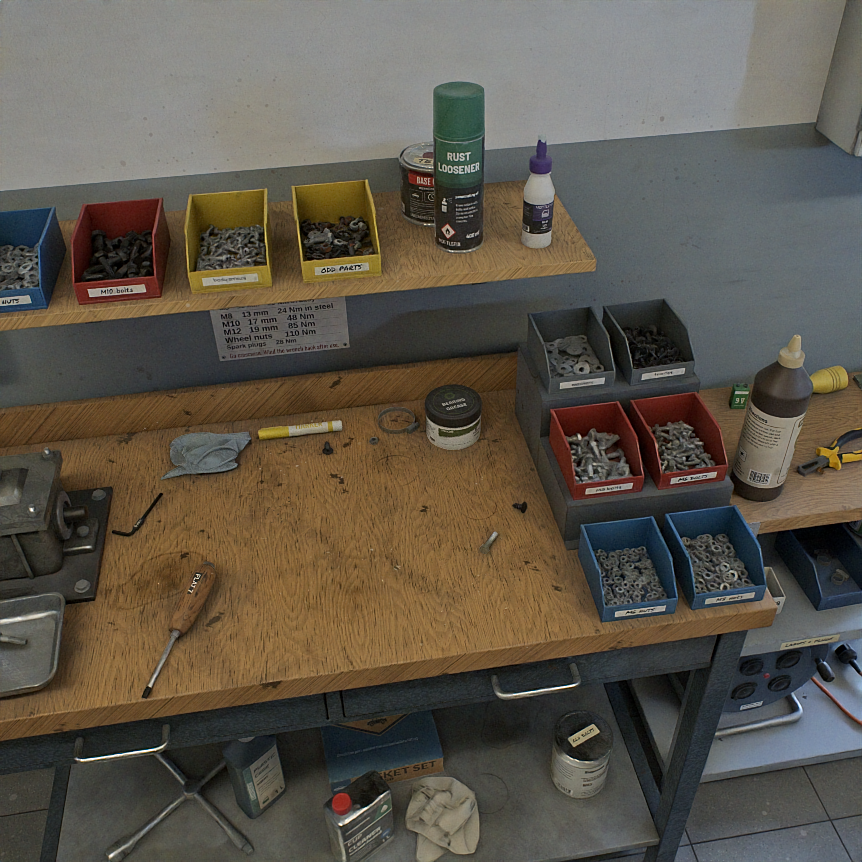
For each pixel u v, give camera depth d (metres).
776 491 1.409
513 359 1.518
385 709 1.237
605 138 1.329
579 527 1.266
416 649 1.143
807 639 1.611
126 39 1.143
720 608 1.184
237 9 1.141
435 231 1.181
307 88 1.216
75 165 1.231
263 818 1.680
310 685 1.127
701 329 1.580
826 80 1.326
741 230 1.466
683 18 1.238
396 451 1.440
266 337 1.446
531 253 1.172
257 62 1.185
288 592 1.220
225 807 1.698
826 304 1.590
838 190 1.448
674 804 1.547
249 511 1.341
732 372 1.654
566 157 1.338
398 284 1.134
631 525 1.232
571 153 1.335
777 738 1.928
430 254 1.176
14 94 1.162
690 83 1.297
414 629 1.167
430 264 1.156
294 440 1.466
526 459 1.418
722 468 1.253
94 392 1.462
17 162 1.216
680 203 1.417
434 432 1.430
